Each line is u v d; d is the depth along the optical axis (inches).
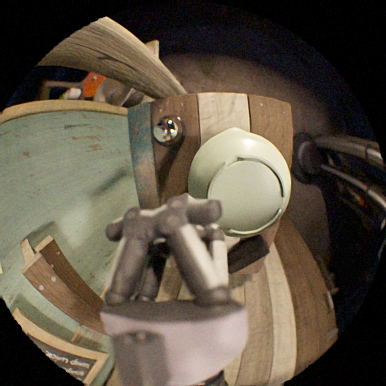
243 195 6.90
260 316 12.06
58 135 4.72
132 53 3.18
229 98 8.61
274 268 19.78
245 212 7.28
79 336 3.95
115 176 11.48
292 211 41.44
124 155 12.39
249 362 5.41
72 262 6.46
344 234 32.77
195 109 9.86
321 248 42.80
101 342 5.83
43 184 4.41
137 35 17.22
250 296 15.97
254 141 6.16
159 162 13.04
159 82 7.67
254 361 5.27
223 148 6.69
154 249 4.29
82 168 7.53
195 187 8.15
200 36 17.34
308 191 35.77
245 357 6.46
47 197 4.81
